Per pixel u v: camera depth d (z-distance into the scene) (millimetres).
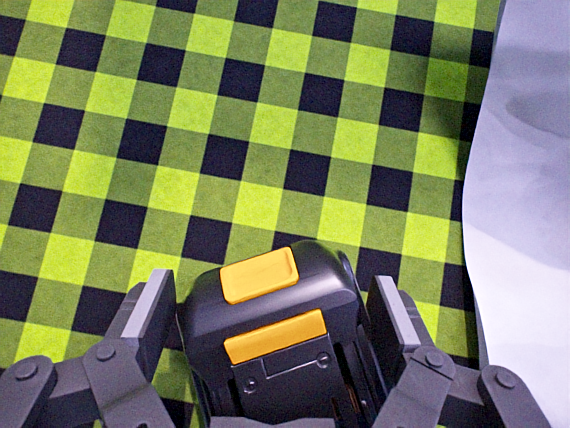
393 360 122
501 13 146
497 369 109
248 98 186
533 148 163
